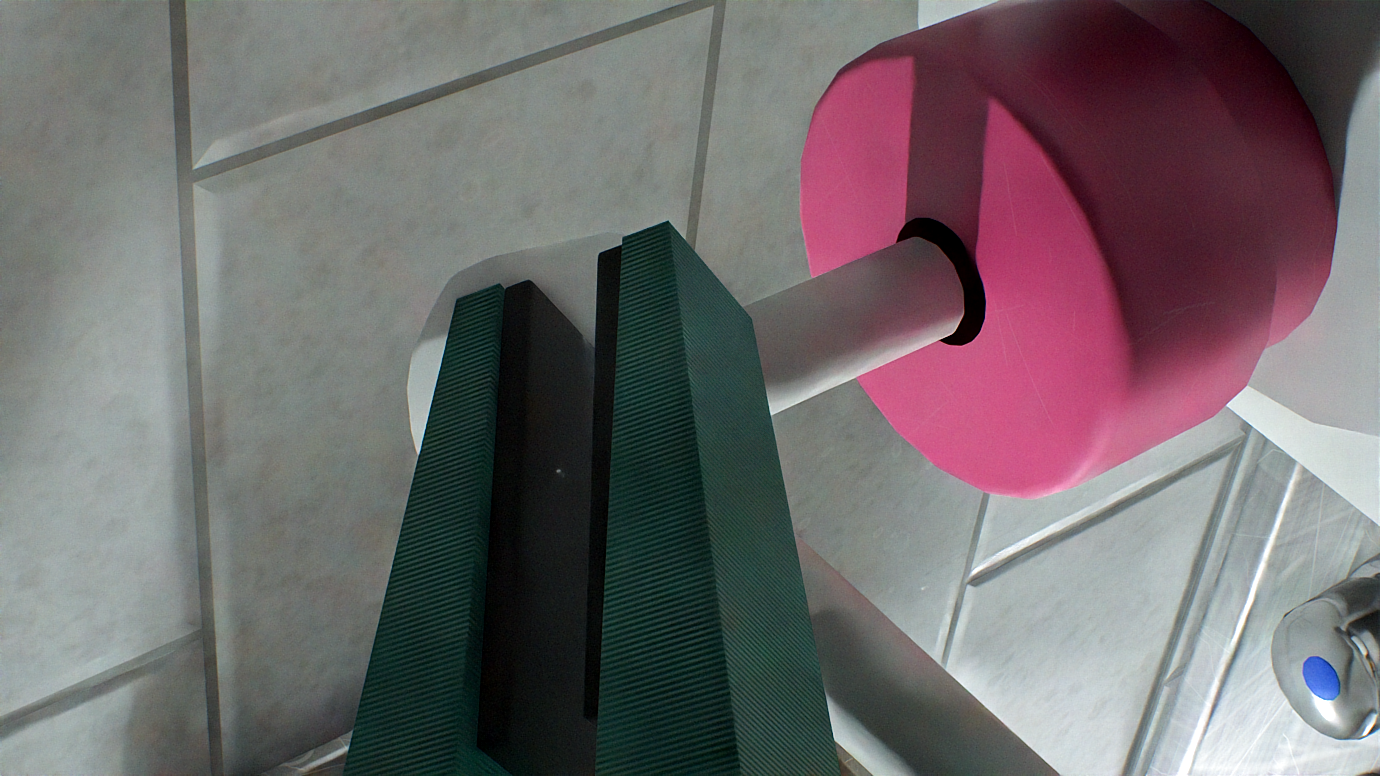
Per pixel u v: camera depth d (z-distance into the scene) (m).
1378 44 0.244
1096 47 0.245
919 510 0.566
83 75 0.343
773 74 0.438
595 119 0.416
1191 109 0.243
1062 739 0.697
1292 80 0.256
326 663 0.462
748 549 0.133
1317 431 0.273
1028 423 0.252
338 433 0.424
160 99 0.355
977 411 0.258
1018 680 0.655
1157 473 0.631
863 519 0.552
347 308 0.406
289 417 0.414
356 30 0.370
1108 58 0.244
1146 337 0.239
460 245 0.414
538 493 0.141
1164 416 0.249
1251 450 0.658
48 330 0.368
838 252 0.269
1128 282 0.236
